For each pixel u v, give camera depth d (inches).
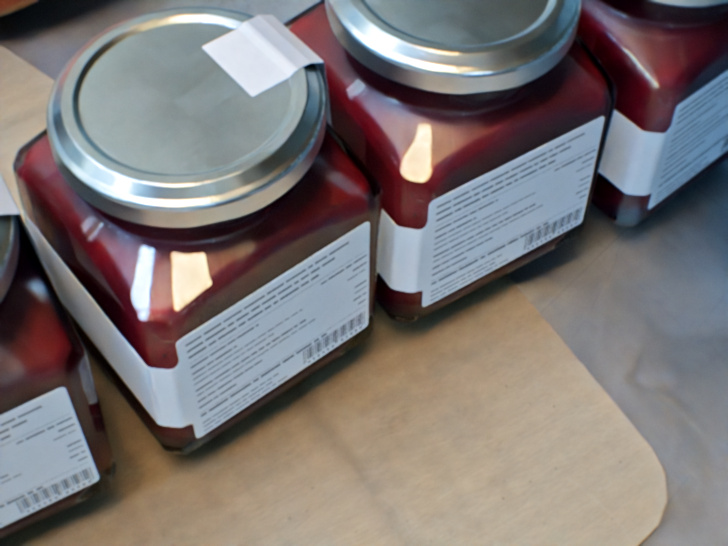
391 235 13.08
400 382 14.31
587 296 15.24
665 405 14.35
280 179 11.05
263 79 11.61
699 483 13.75
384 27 12.03
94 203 11.06
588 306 15.16
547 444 13.88
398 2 12.31
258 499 13.39
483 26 12.14
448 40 12.00
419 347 14.60
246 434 13.86
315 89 11.59
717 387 14.51
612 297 15.24
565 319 15.03
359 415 14.04
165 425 12.62
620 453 13.83
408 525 13.27
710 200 16.22
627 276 15.44
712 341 14.90
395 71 12.01
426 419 14.04
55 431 11.52
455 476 13.62
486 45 11.92
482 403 14.18
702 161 15.33
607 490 13.55
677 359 14.73
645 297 15.26
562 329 14.95
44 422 11.32
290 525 13.22
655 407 14.33
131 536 13.08
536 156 13.05
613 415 14.12
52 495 12.32
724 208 16.15
